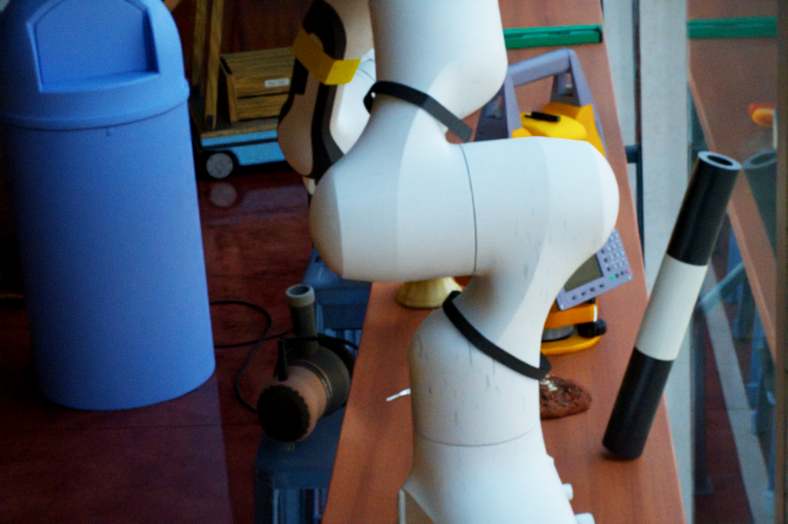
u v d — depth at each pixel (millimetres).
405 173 1537
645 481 1830
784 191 1174
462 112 1612
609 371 2081
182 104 4612
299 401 2609
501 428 1603
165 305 4655
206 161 6411
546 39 3469
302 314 2663
